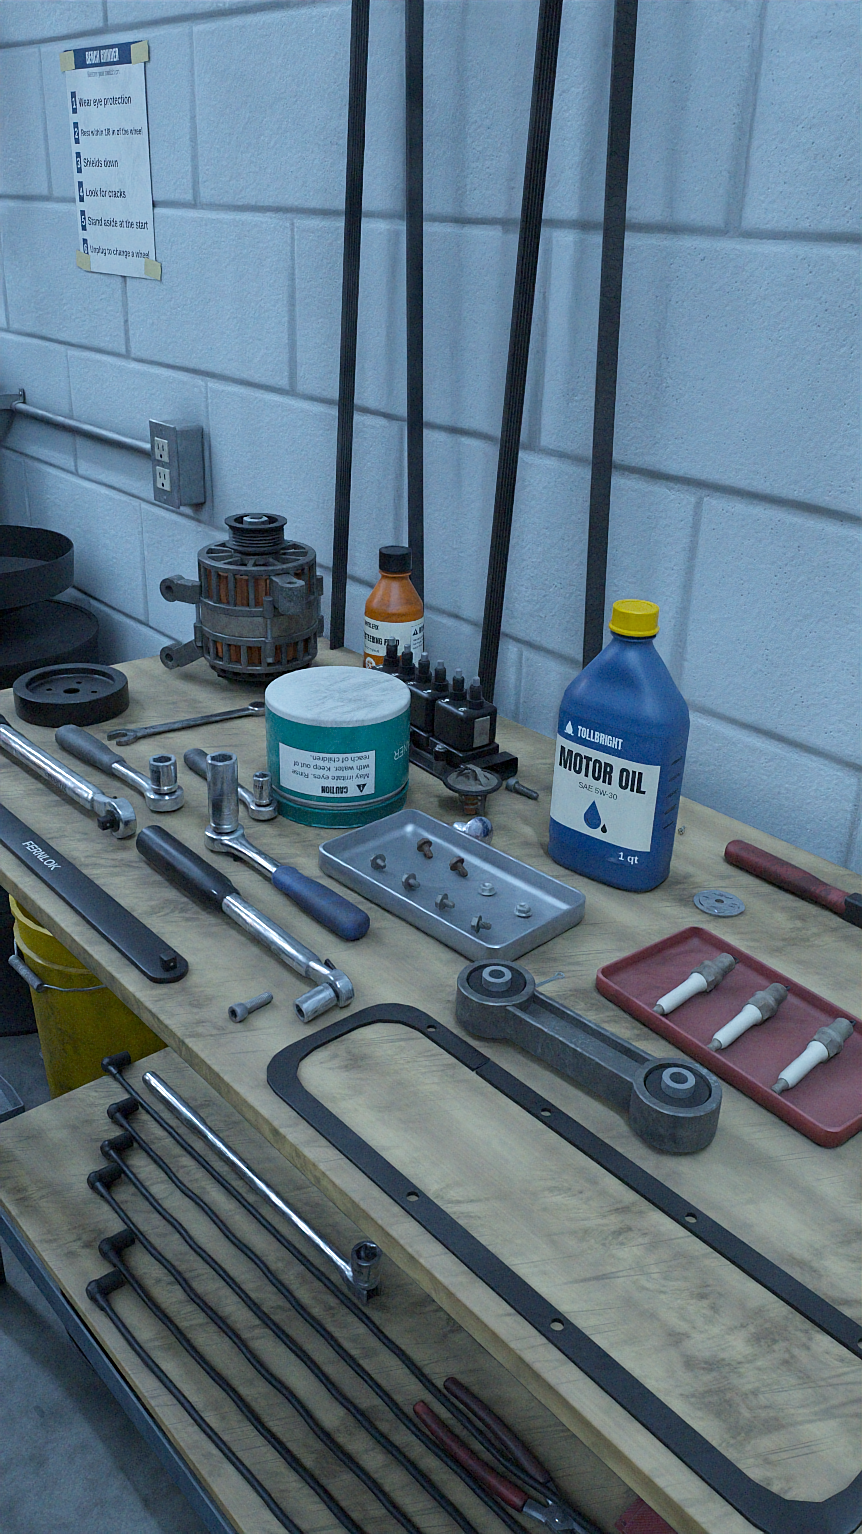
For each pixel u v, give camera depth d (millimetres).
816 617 999
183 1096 1515
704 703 1110
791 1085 738
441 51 1144
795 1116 710
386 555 1242
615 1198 661
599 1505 1055
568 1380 557
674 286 1018
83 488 1943
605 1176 676
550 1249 627
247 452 1564
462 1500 1055
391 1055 765
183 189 1519
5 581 1740
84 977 1676
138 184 1591
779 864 973
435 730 1146
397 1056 765
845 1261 627
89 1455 1352
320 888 909
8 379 2049
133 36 1516
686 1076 700
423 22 1117
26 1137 1440
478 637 1320
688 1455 522
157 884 945
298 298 1402
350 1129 698
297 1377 1159
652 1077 708
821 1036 766
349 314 1283
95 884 930
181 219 1539
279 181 1374
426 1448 1098
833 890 941
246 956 859
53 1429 1378
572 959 871
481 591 1298
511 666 1293
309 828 1039
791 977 860
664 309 1031
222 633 1277
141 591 1885
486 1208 651
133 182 1599
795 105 900
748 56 919
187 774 1127
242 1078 740
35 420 2011
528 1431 1117
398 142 1217
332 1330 1209
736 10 915
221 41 1388
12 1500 1302
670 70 969
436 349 1252
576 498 1163
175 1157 1419
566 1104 729
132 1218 1332
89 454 1898
